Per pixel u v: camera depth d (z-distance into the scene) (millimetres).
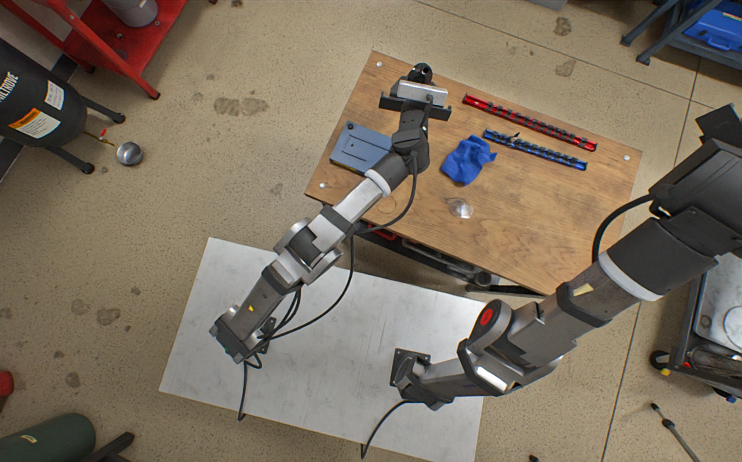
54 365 1540
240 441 1483
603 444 1493
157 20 1707
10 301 1595
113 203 1696
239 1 1945
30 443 1230
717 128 314
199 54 1873
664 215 268
